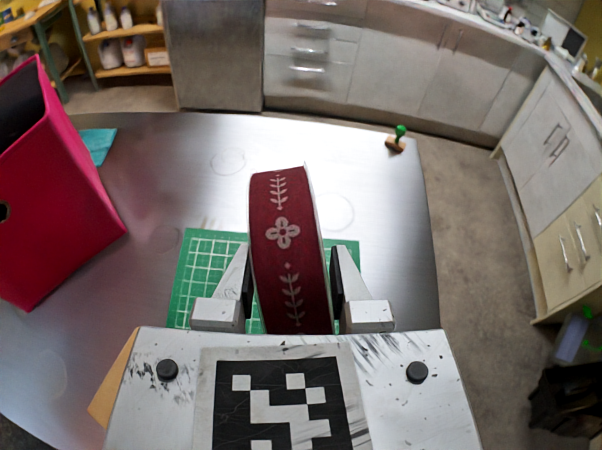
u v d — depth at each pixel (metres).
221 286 0.110
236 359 0.079
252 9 1.311
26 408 0.324
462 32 1.276
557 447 0.998
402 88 1.695
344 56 1.561
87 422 0.345
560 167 1.257
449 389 0.071
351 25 1.394
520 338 1.333
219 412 0.066
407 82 1.654
